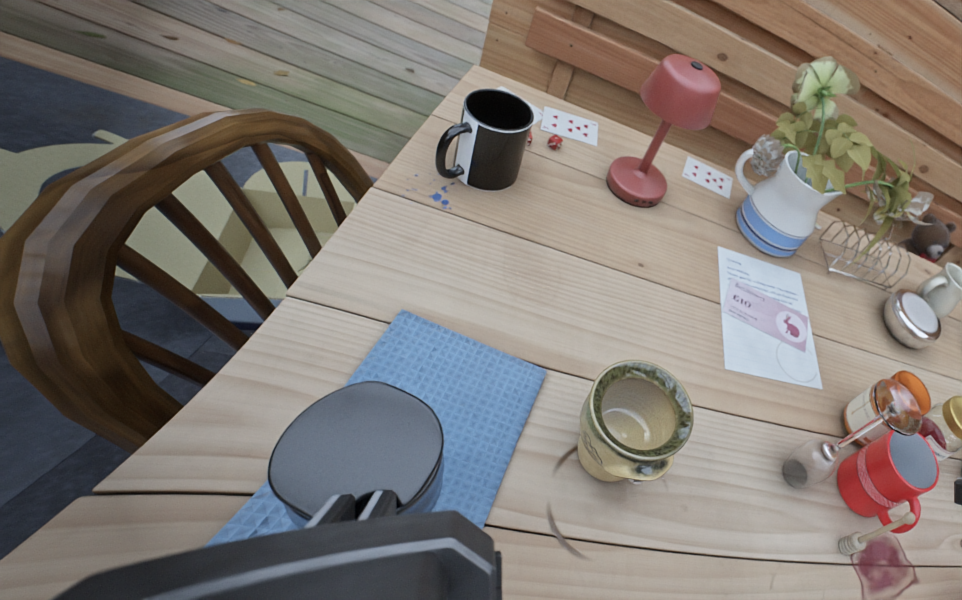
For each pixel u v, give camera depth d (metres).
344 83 1.458
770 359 0.657
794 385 0.651
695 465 0.505
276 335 0.365
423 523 0.169
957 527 0.639
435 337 0.432
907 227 1.572
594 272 0.593
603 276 0.597
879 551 0.551
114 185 0.326
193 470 0.299
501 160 0.552
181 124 0.371
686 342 0.602
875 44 1.130
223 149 0.388
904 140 1.289
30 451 0.733
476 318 0.474
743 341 0.652
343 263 0.429
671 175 0.796
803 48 1.095
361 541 0.154
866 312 0.843
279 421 0.334
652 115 1.238
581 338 0.528
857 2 1.054
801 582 0.479
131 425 0.341
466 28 1.984
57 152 0.778
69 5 1.186
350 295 0.416
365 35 1.639
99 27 1.183
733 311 0.676
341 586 0.136
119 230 0.327
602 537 0.411
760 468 0.544
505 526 0.376
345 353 0.385
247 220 0.432
